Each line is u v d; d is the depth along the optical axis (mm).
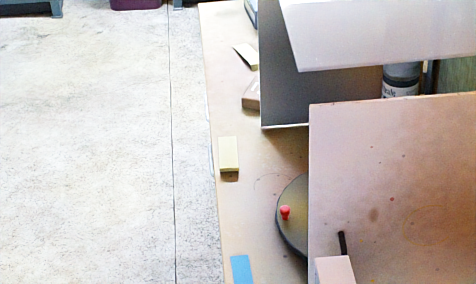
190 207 2978
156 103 3540
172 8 4247
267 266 1417
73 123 3445
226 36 2075
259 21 1609
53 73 3777
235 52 2009
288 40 1636
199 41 3959
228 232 1490
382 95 1634
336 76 1689
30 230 2920
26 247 2851
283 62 1662
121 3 4218
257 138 1718
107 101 3569
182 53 3874
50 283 2708
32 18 4218
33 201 3048
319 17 1613
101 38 4023
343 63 1673
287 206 1456
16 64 3855
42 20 4197
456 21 1527
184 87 3633
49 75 3764
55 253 2820
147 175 3140
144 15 4198
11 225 2947
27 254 2823
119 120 3448
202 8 2204
